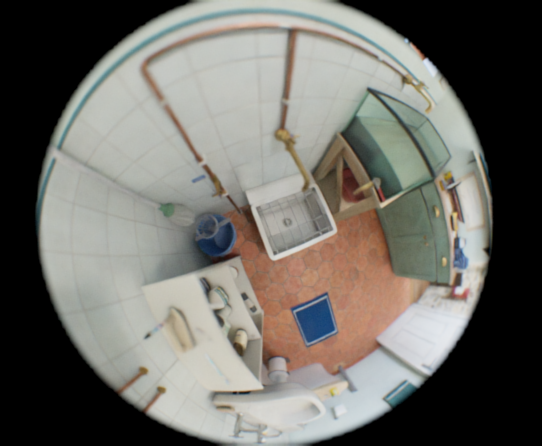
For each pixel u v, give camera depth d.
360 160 0.481
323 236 0.828
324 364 0.848
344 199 0.930
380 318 0.934
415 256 0.678
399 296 0.968
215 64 0.150
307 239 0.984
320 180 0.971
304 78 0.240
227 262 0.704
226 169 0.593
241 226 1.168
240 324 0.634
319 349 0.909
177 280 0.331
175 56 0.086
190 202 0.740
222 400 0.178
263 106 0.327
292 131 0.484
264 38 0.105
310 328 0.968
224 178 0.660
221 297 0.582
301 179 0.903
